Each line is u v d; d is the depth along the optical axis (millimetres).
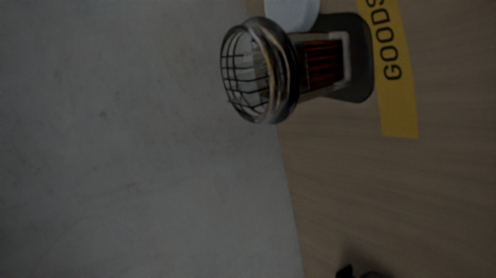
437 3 92
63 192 164
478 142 94
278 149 284
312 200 245
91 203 178
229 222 255
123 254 193
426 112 115
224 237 253
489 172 94
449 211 114
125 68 192
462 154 101
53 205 160
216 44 237
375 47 134
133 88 197
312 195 243
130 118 198
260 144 271
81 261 171
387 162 152
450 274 123
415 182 132
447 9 89
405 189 141
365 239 187
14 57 143
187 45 221
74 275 169
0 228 145
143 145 205
